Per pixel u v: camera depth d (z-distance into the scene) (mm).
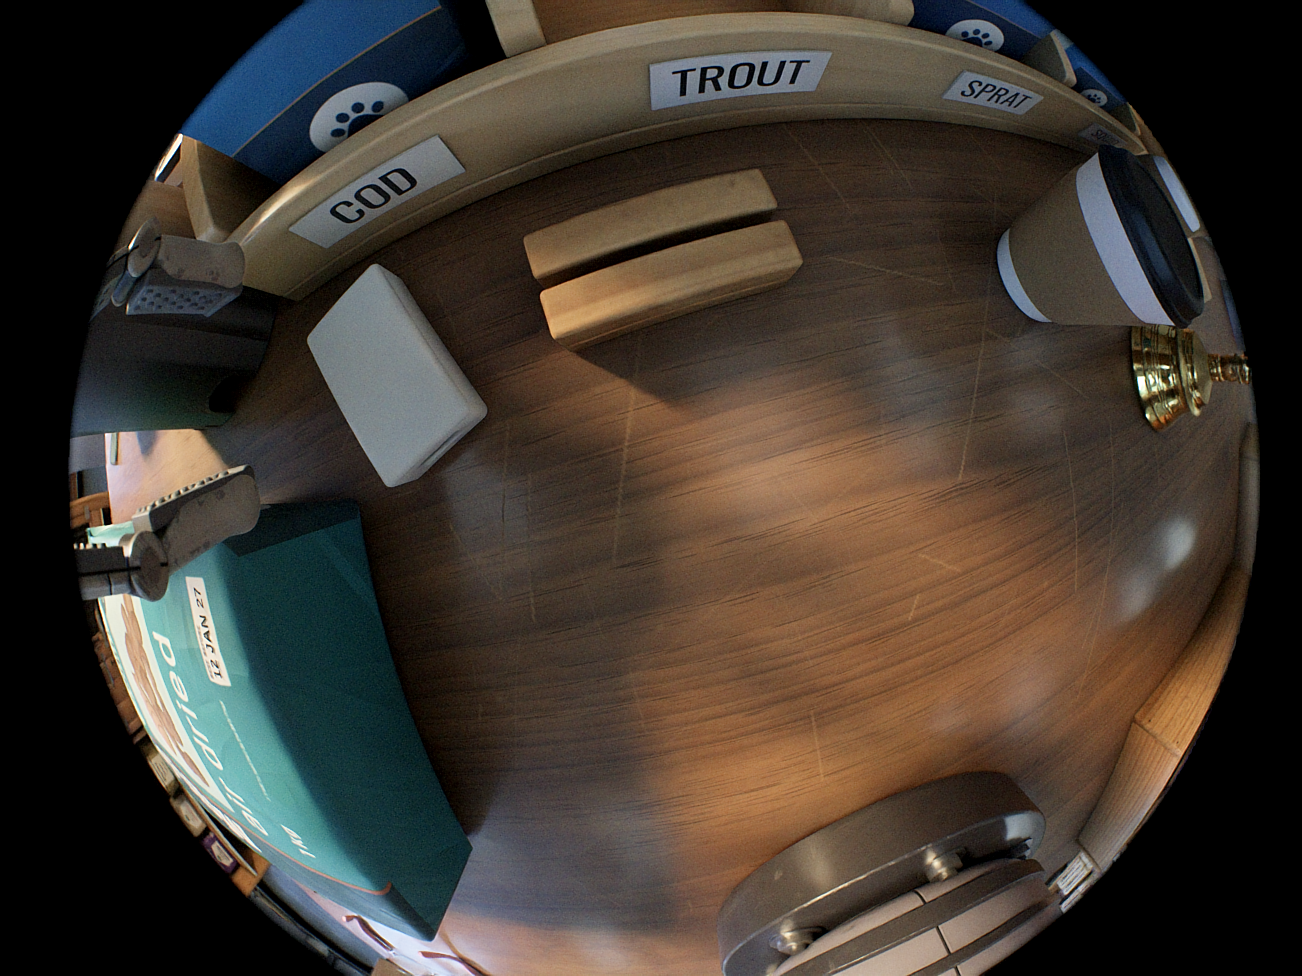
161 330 86
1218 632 129
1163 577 173
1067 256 105
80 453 478
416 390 144
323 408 165
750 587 170
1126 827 104
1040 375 163
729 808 180
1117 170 58
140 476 168
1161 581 173
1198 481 167
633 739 176
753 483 167
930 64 103
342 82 75
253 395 164
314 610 122
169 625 81
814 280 161
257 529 102
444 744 177
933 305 162
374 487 168
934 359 163
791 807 180
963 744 178
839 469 167
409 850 124
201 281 52
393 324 142
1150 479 167
